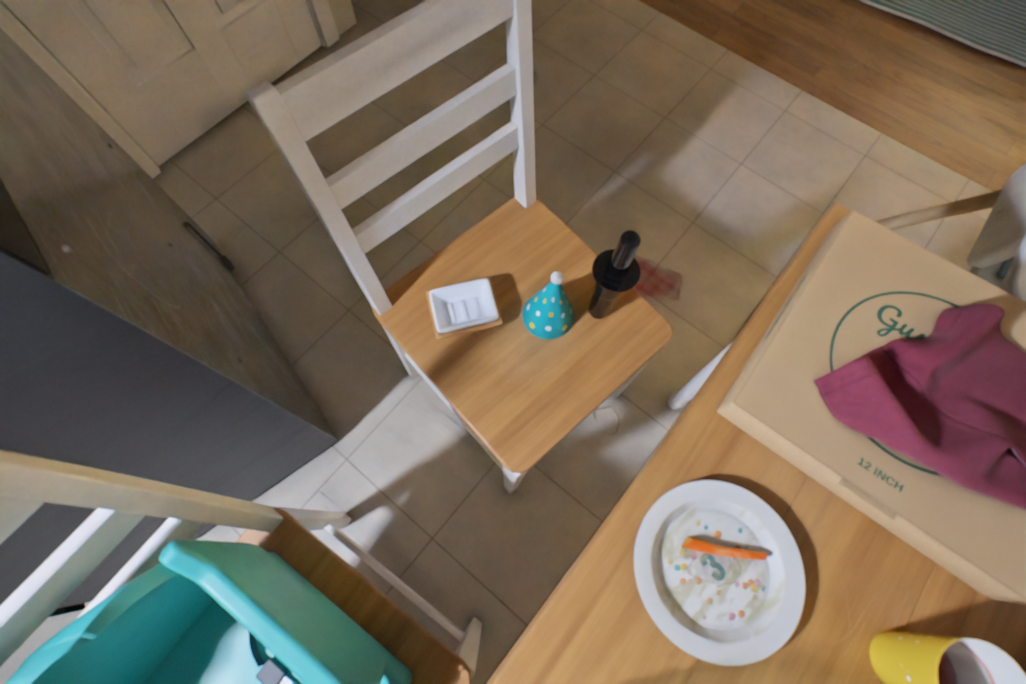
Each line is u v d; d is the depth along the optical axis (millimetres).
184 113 1569
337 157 1644
